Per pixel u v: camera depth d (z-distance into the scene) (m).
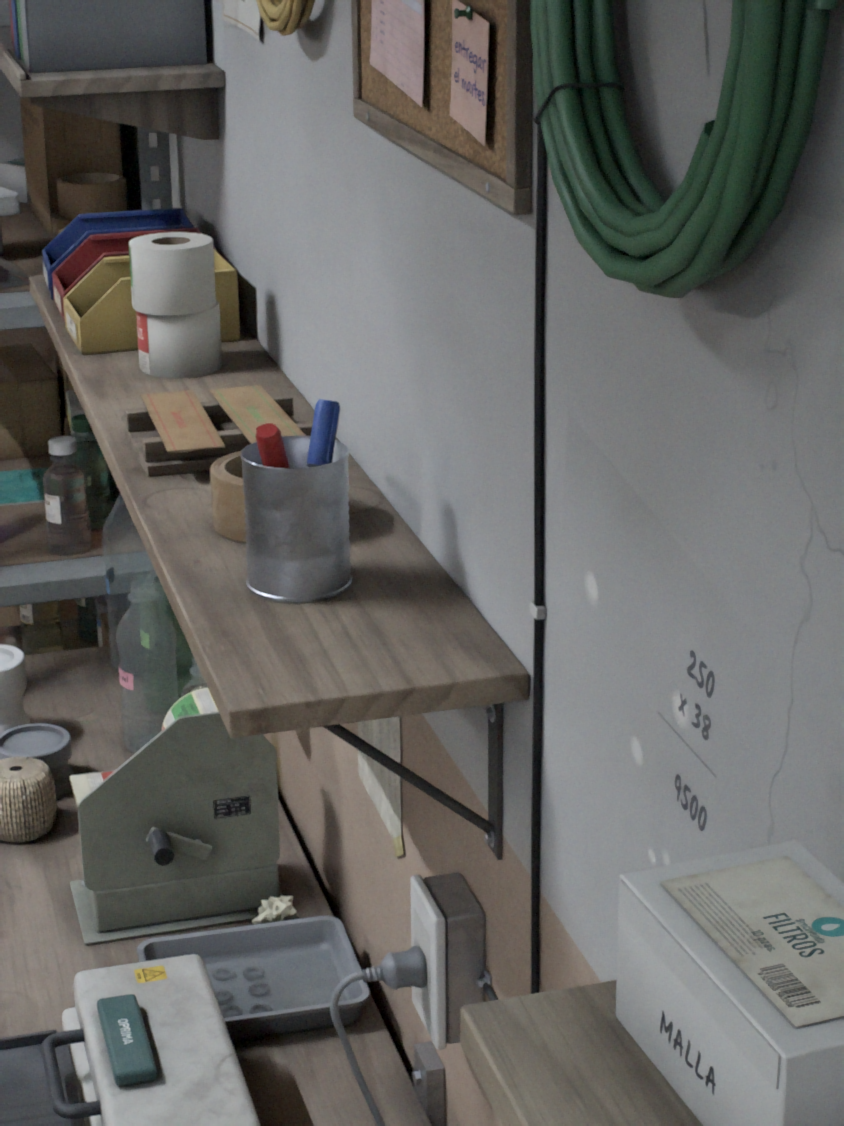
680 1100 0.729
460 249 1.399
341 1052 1.793
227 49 2.140
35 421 3.091
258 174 2.051
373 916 1.902
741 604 1.002
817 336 0.891
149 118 2.207
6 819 2.130
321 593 1.466
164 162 2.487
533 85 1.216
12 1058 1.666
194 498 1.676
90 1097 1.621
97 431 1.872
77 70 2.172
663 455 1.080
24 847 2.142
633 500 1.130
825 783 0.931
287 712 1.308
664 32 1.017
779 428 0.938
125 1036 1.587
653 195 1.002
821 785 0.936
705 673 1.056
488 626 1.419
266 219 2.036
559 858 1.331
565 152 1.036
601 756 1.229
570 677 1.269
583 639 1.238
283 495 1.435
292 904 2.029
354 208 1.678
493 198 1.276
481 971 1.535
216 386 1.981
